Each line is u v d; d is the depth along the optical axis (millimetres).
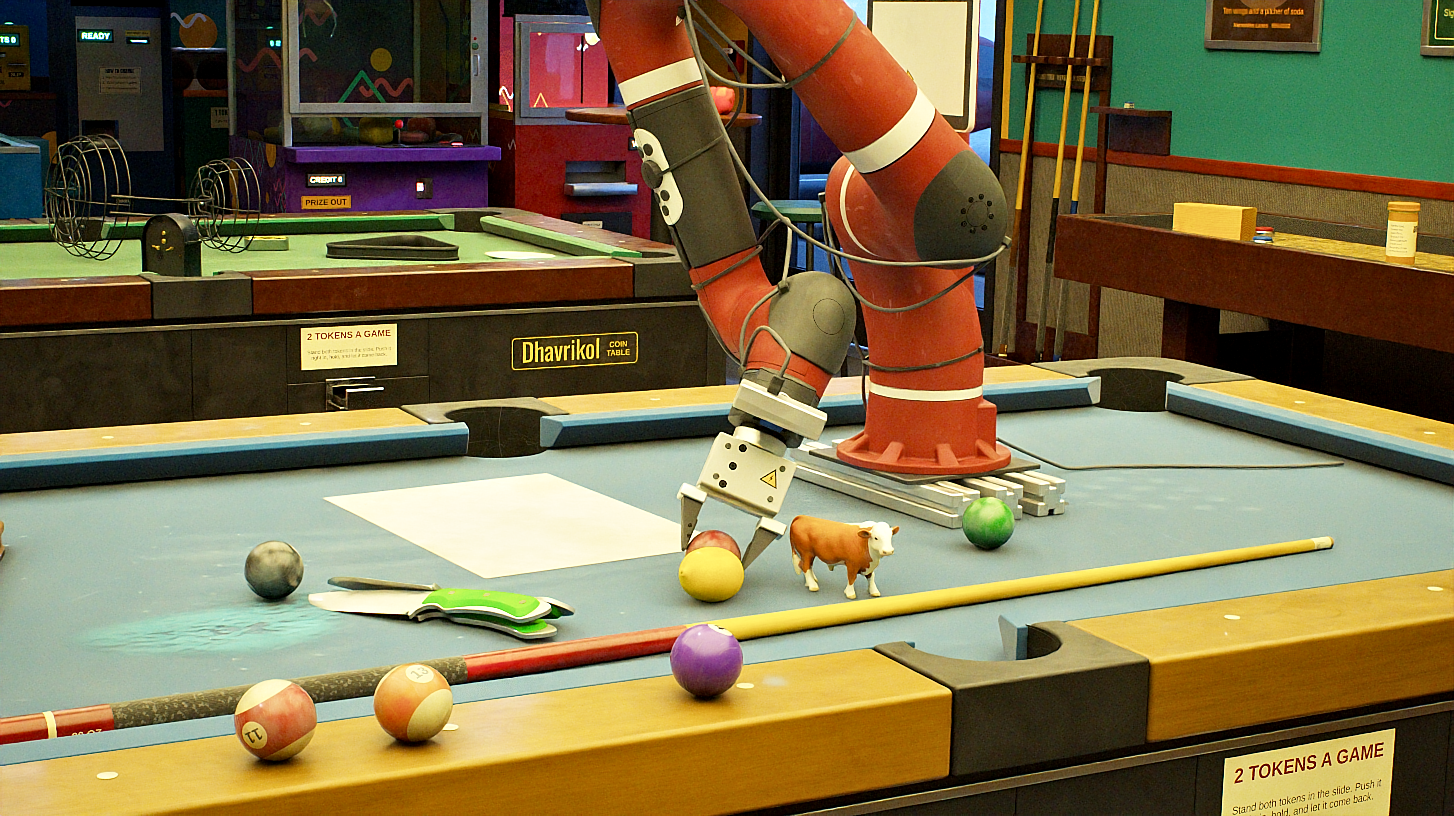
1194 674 1820
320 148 8376
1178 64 6779
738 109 2302
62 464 2510
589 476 2673
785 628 1993
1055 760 1790
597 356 4633
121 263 4799
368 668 1788
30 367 4084
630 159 9121
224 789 1453
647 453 2821
